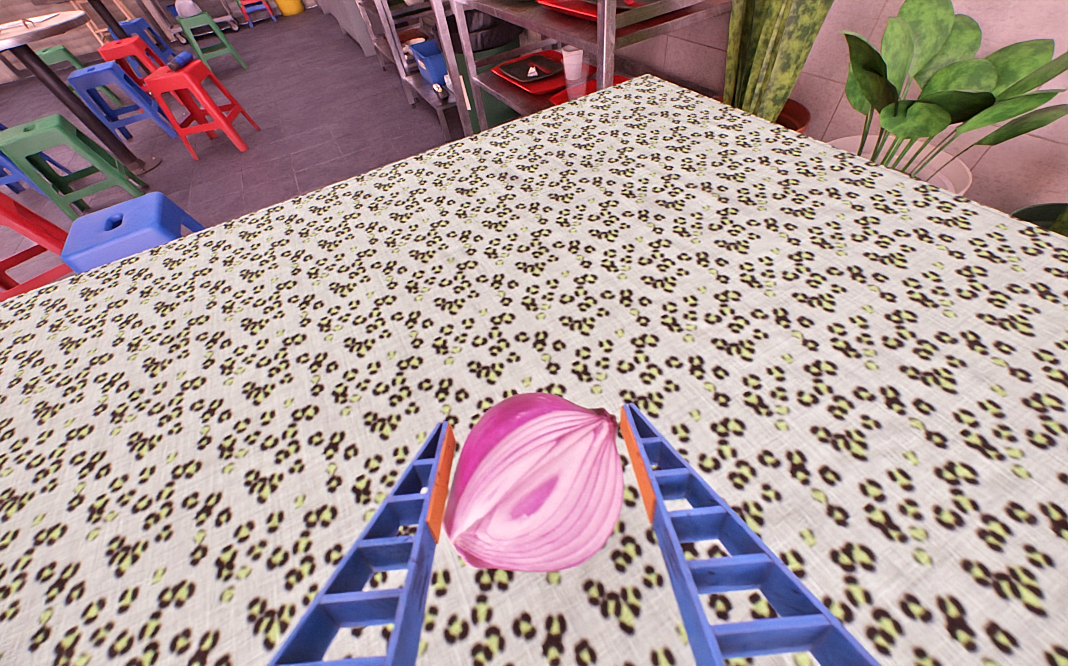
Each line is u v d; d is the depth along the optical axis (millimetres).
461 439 280
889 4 736
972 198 757
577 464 153
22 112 3756
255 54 4150
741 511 230
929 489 226
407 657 96
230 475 283
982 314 295
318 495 266
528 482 152
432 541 124
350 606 102
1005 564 201
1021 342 277
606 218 425
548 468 154
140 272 463
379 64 3399
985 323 290
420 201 491
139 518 270
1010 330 284
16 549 266
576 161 509
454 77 1618
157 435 312
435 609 217
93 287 454
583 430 156
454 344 337
